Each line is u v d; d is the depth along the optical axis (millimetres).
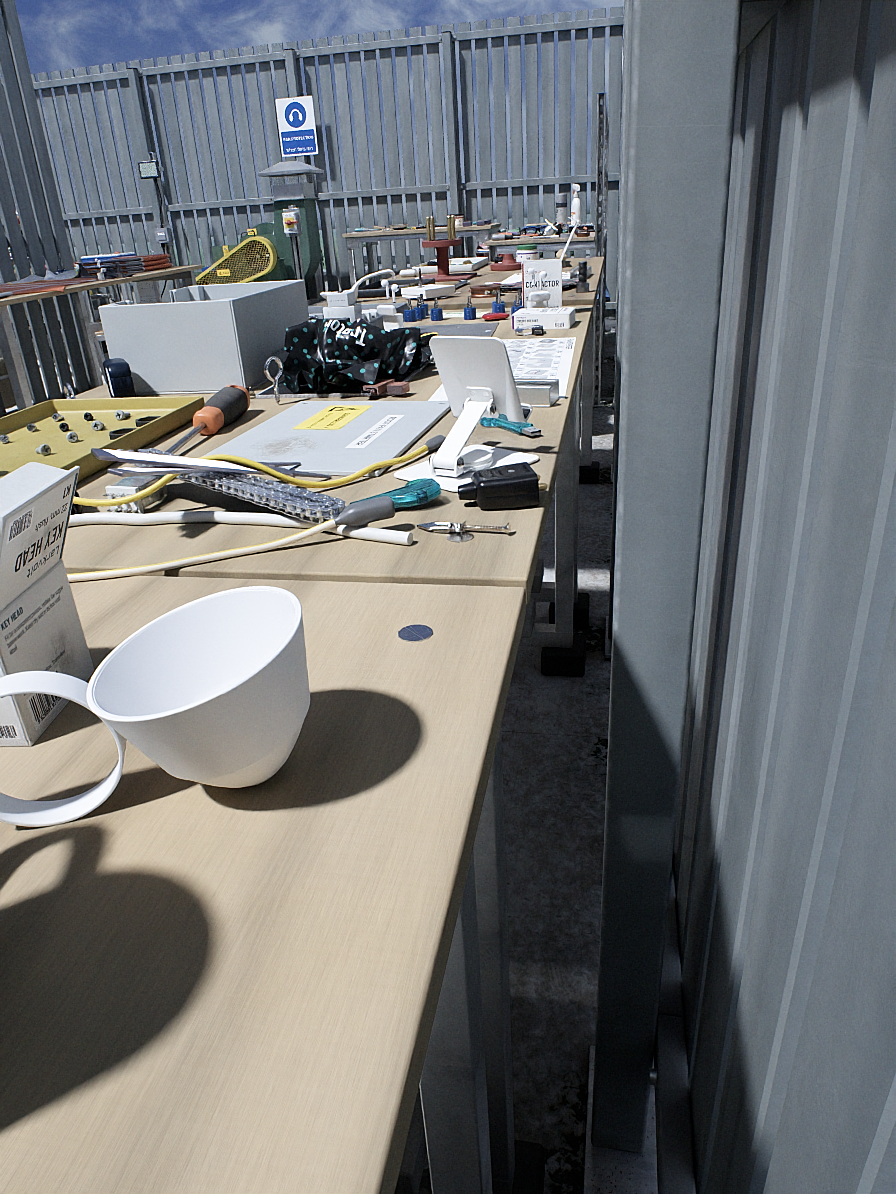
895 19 280
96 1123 194
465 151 6084
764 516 506
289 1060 206
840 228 356
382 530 521
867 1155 272
